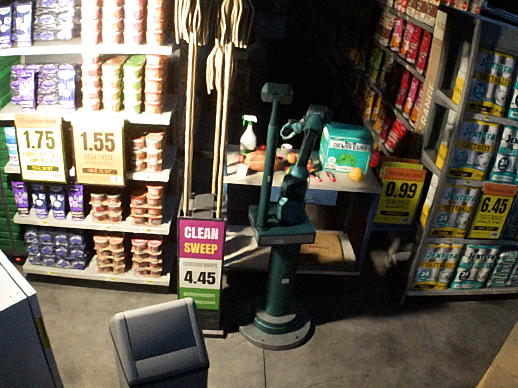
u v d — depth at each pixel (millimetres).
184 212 2397
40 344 1923
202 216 2391
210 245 2464
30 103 2388
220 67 2427
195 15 1819
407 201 2975
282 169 2929
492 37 2226
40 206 2733
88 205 2960
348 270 3167
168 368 1772
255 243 3352
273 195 2820
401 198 2962
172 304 1838
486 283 3169
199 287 2614
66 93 2370
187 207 2378
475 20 2181
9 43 2204
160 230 2817
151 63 2318
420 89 3320
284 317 2810
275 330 2785
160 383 1784
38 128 2394
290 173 2444
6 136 2495
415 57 3552
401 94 3699
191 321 1848
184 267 2537
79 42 2291
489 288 3167
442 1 3105
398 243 3426
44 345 1921
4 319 1688
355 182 2870
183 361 1801
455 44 2674
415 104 3386
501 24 2245
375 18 4691
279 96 2075
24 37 2181
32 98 2383
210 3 1829
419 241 2928
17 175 2851
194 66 2170
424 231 2860
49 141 2438
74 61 2693
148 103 2420
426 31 3335
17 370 1831
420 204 3274
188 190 2330
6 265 1898
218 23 1877
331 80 6612
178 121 2927
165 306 1825
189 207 2455
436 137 3021
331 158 2923
